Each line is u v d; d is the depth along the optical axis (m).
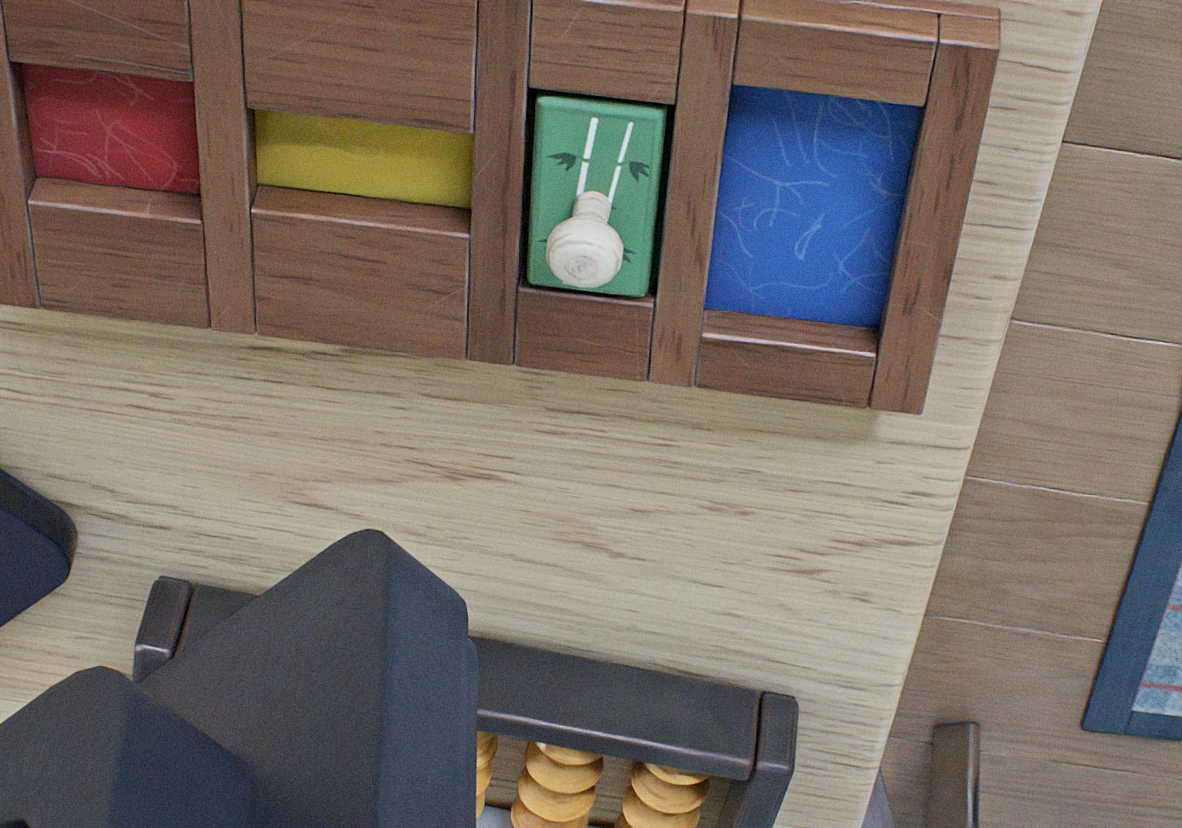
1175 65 1.565
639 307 0.685
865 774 0.847
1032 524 1.870
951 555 1.904
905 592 0.780
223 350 0.737
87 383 0.752
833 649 0.803
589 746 0.797
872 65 0.620
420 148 0.667
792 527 0.764
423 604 0.119
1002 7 0.623
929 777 2.099
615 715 0.799
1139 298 1.703
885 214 0.666
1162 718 2.005
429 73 0.636
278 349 0.734
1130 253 1.676
